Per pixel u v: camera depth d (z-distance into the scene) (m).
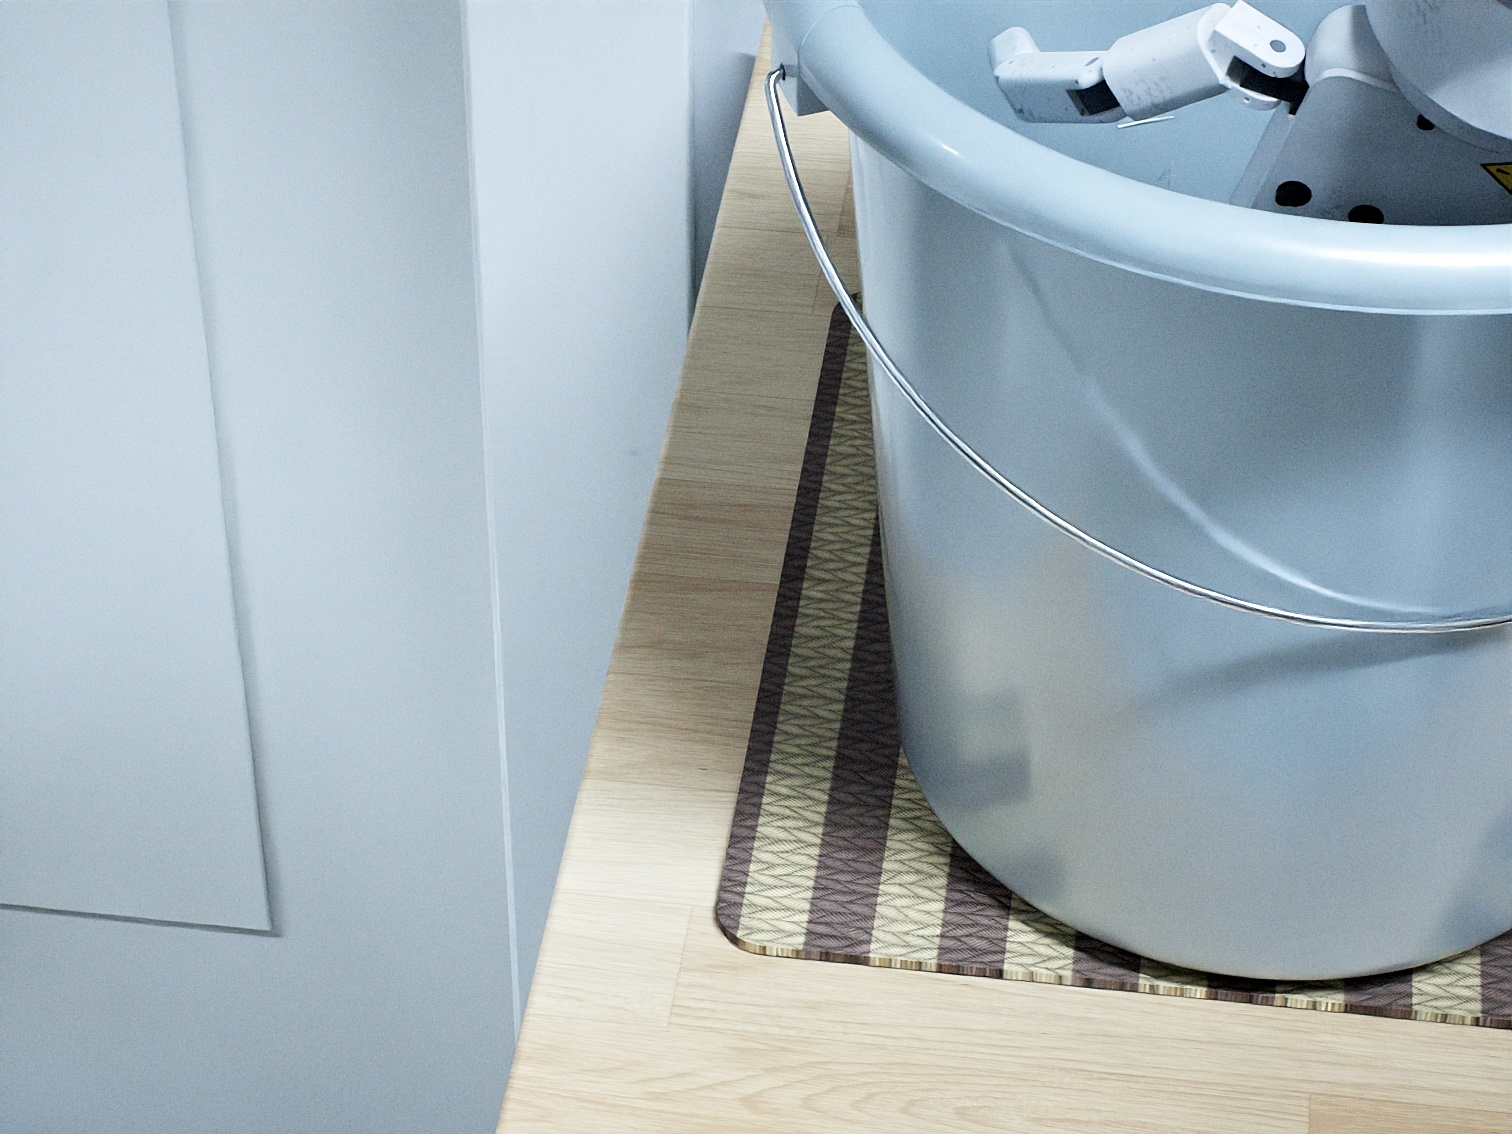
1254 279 0.787
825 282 1.238
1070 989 0.995
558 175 1.436
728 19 1.396
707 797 1.050
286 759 1.817
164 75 1.560
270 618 1.758
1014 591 0.920
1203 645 0.895
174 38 1.552
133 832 1.859
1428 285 0.782
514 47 1.401
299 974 1.917
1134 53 0.872
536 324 1.485
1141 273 0.797
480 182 1.443
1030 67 0.917
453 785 1.814
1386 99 0.842
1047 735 0.946
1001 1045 0.979
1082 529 0.888
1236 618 0.886
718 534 1.138
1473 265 0.782
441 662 1.762
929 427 0.916
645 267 1.459
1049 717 0.941
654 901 1.019
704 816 1.044
